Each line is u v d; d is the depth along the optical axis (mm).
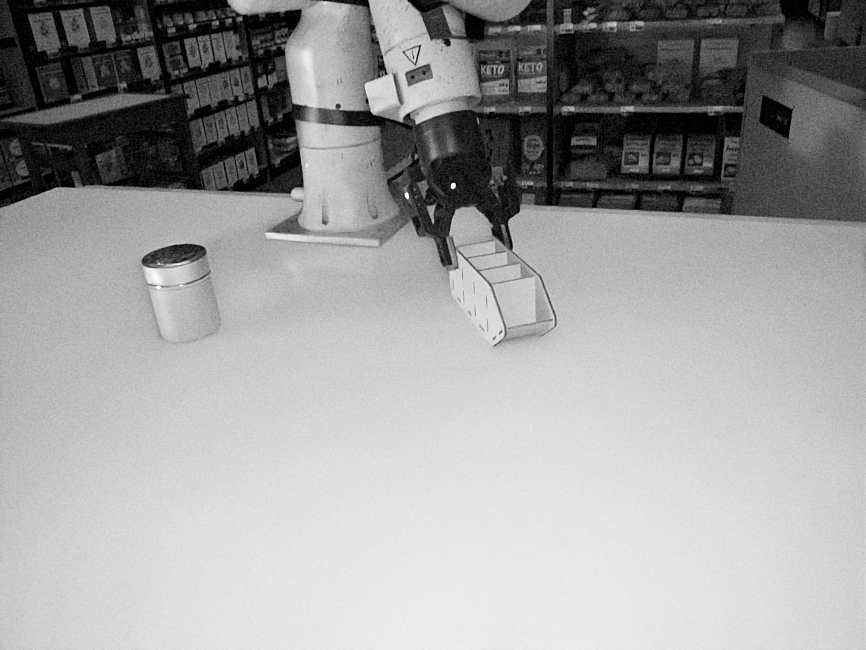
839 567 455
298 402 677
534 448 589
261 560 497
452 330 787
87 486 584
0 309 929
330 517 531
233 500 556
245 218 1205
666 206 2744
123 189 1449
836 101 1434
